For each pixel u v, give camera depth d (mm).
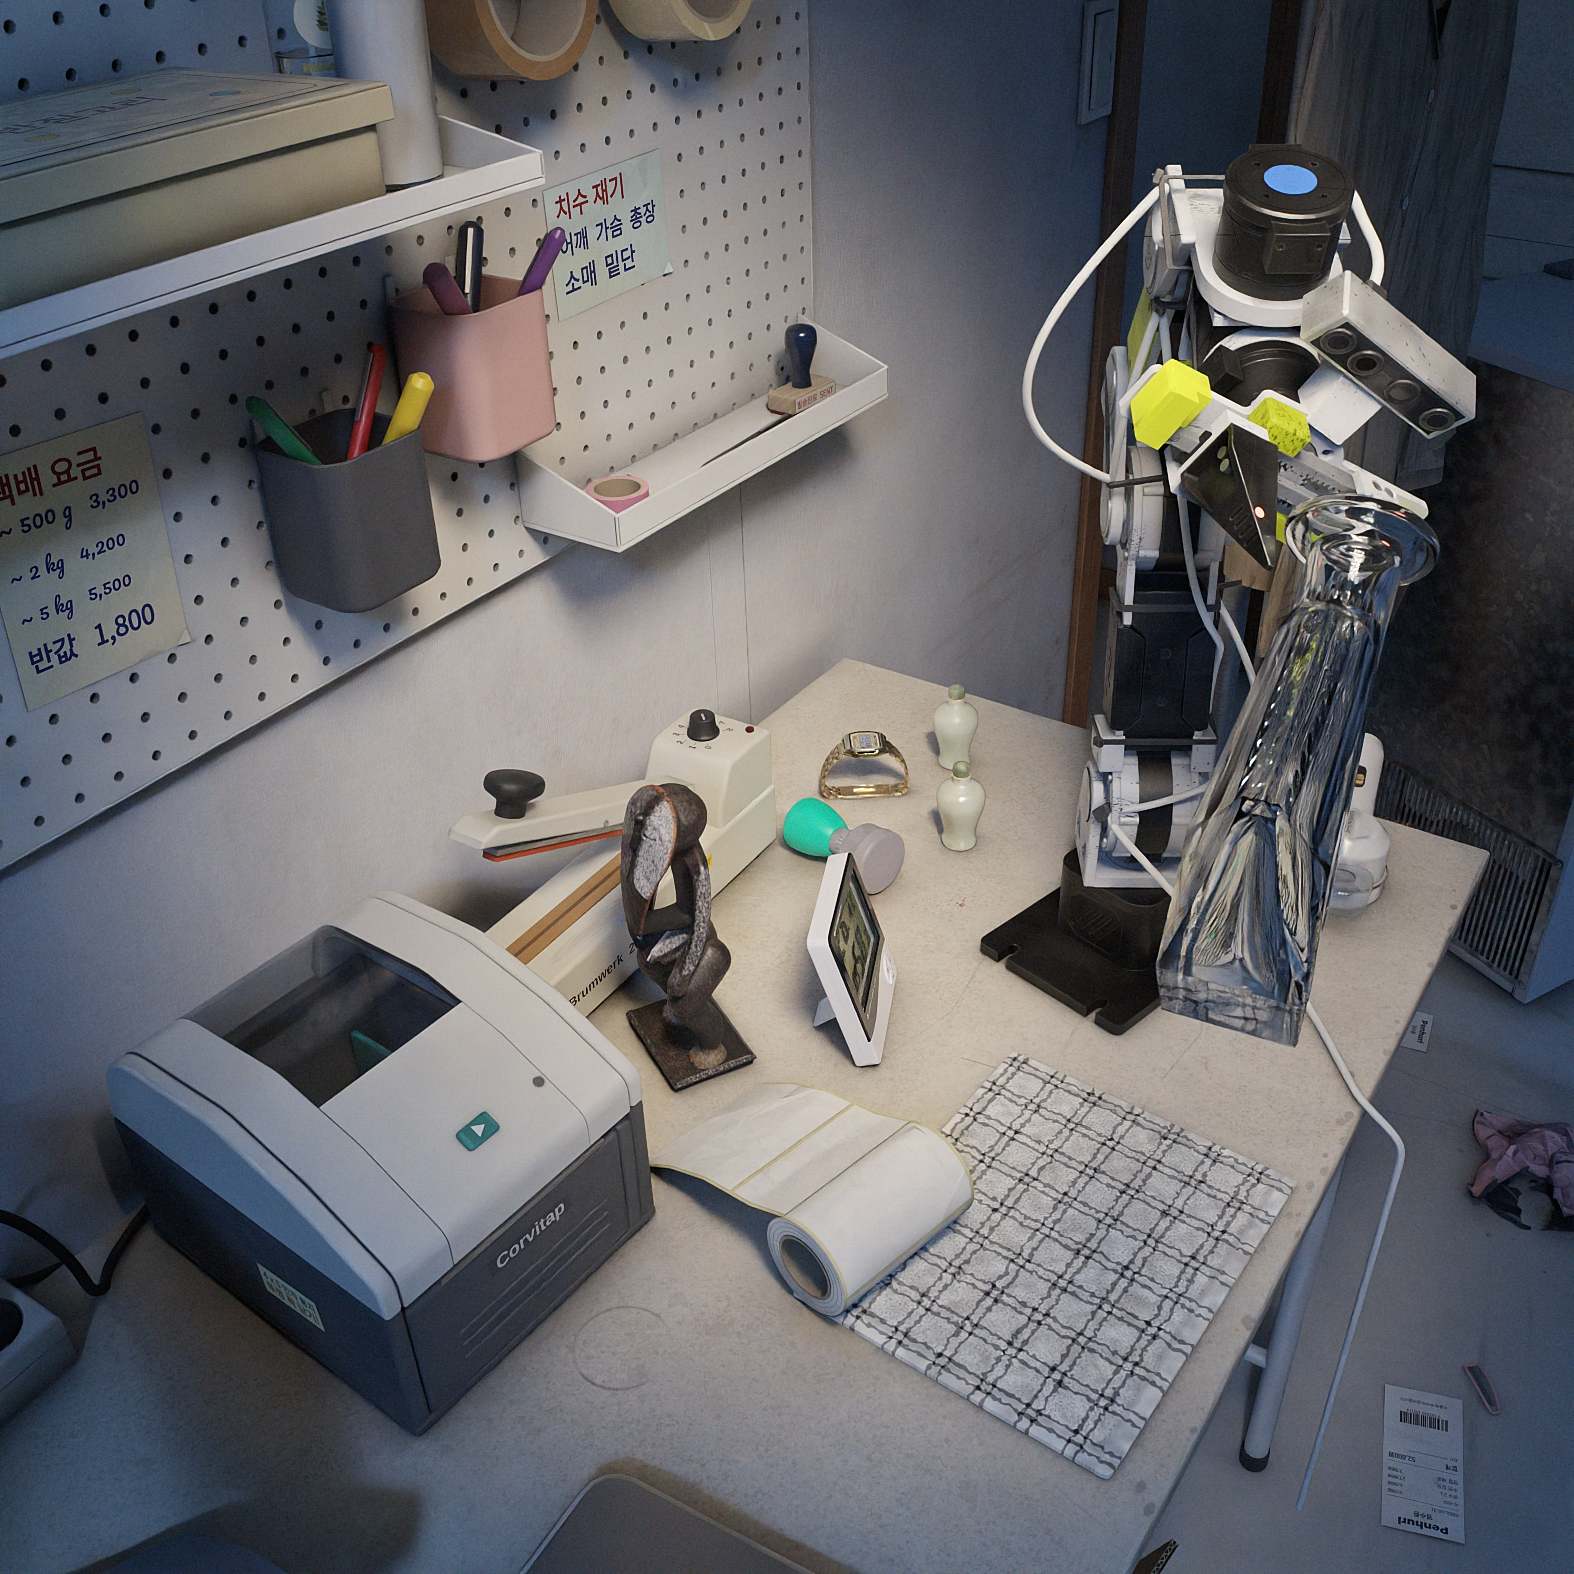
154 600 829
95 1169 934
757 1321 865
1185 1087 1007
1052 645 1999
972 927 1150
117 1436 809
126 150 573
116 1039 920
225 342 819
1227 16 2533
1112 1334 846
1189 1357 837
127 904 899
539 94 954
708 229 1133
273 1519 769
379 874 1072
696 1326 863
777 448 1139
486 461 916
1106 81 1630
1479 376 1895
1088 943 1109
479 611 1079
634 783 1126
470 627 1076
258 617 893
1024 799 1287
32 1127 886
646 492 1058
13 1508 774
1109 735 1010
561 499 1027
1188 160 2684
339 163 664
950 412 1577
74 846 856
